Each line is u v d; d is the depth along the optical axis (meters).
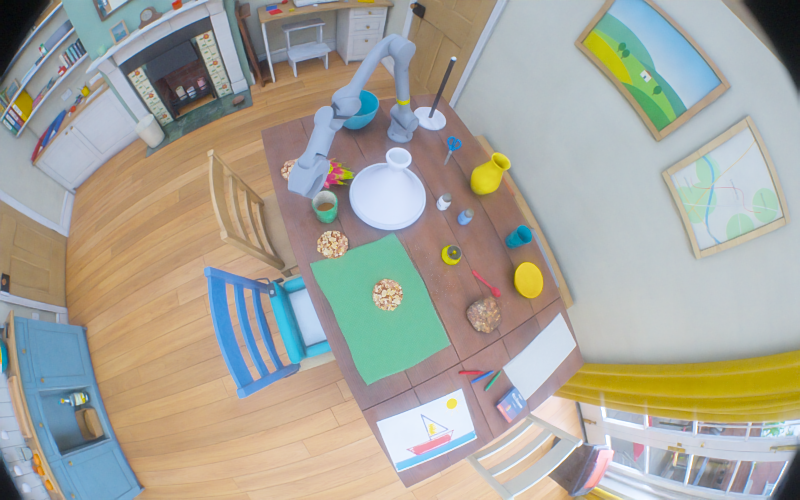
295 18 1.490
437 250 0.856
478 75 1.224
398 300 0.772
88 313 1.017
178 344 1.214
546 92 0.901
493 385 0.777
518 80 1.003
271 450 1.181
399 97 0.717
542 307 0.882
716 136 0.267
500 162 0.811
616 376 0.969
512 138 1.268
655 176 0.601
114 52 0.464
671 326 0.678
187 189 1.455
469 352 0.791
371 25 1.617
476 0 0.850
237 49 1.323
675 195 0.531
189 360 1.209
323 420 1.299
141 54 0.723
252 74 1.668
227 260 1.412
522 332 0.842
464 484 1.313
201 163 1.522
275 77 1.851
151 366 1.119
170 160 1.473
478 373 0.770
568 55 0.671
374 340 0.748
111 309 1.108
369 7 1.398
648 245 0.738
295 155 0.851
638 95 0.496
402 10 1.390
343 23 1.610
